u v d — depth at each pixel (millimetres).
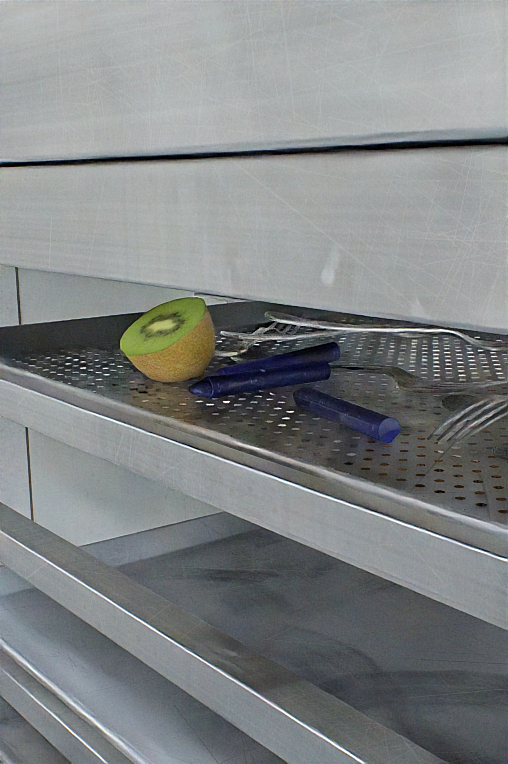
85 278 1098
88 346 747
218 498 391
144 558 810
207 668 414
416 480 407
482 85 202
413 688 599
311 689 428
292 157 267
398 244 240
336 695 593
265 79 255
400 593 735
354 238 252
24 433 1082
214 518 859
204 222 303
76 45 330
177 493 1204
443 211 228
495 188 215
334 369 616
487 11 199
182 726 563
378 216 244
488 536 314
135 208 333
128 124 310
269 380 578
